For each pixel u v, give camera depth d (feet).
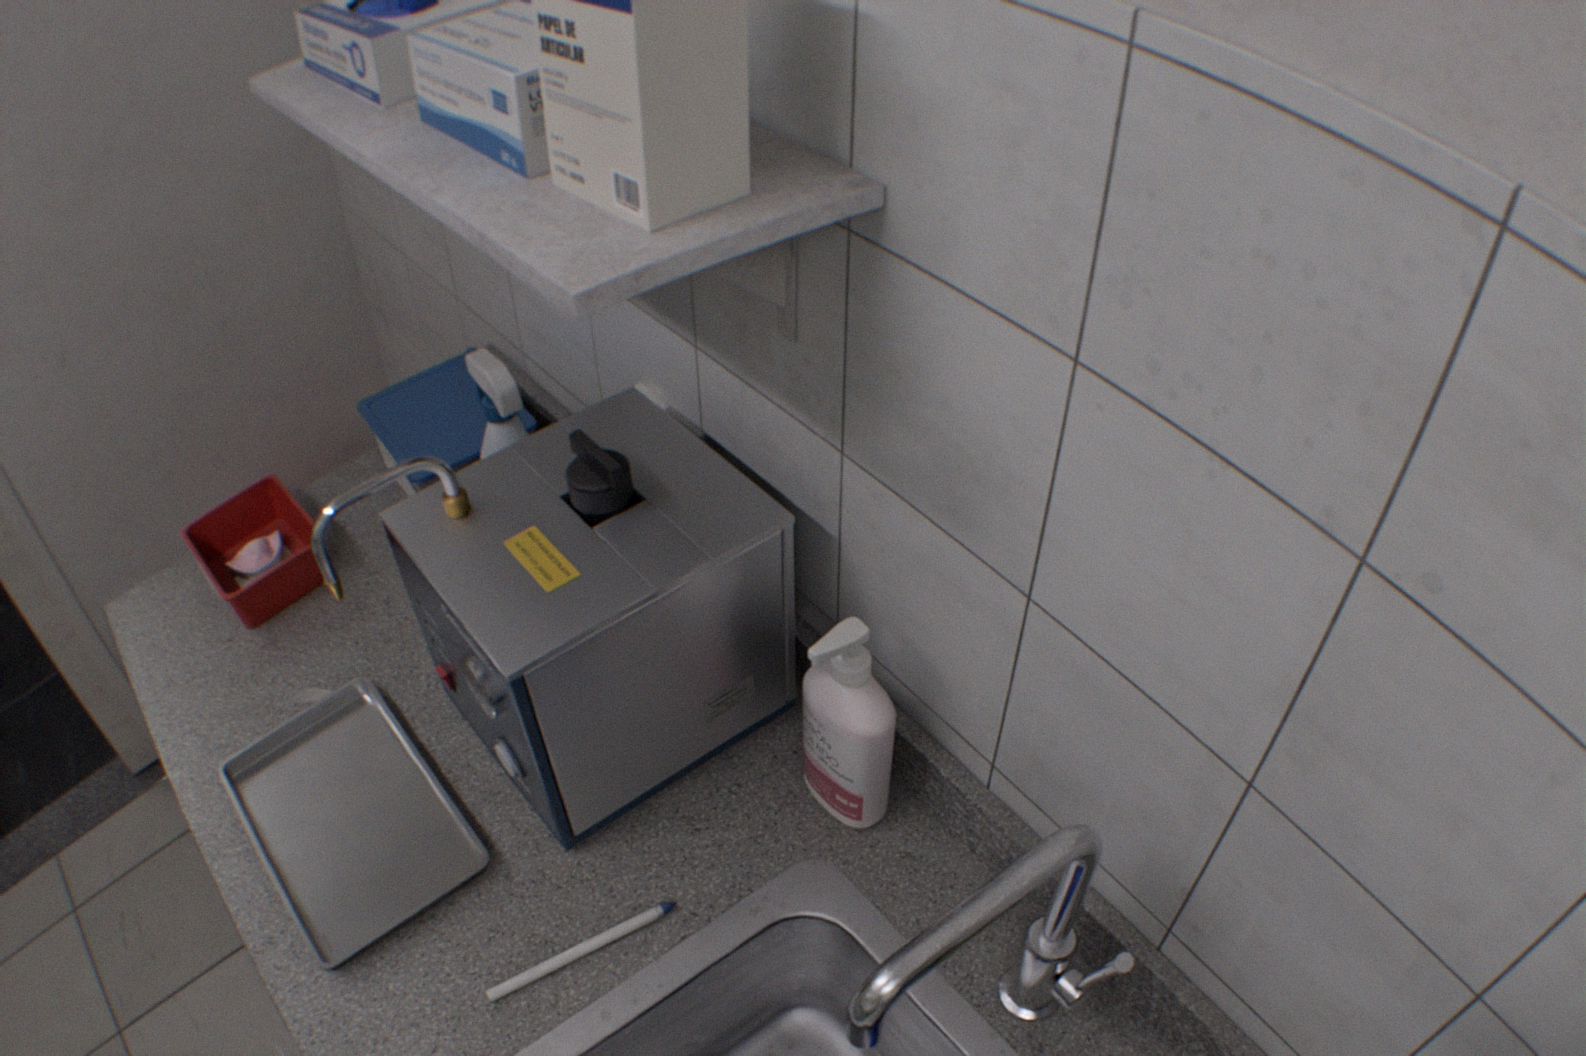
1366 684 1.842
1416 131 1.171
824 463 2.881
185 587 3.862
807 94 2.055
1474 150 1.138
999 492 2.385
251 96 4.240
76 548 5.296
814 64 1.979
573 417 3.105
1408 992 2.155
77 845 6.550
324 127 2.383
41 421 4.626
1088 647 2.444
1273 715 2.084
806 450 2.914
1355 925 2.196
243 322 5.176
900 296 2.249
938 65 1.747
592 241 1.901
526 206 2.001
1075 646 2.480
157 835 6.625
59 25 3.211
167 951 6.159
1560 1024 1.818
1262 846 2.321
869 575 3.026
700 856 3.263
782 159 2.119
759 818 3.341
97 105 3.672
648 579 2.733
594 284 1.807
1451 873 1.893
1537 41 0.957
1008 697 2.817
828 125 2.072
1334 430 1.601
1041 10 1.501
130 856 6.525
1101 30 1.446
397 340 5.518
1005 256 1.943
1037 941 2.759
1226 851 2.434
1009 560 2.497
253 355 5.368
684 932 3.126
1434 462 1.479
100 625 5.749
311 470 6.202
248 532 3.982
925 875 3.249
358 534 4.010
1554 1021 1.829
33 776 6.857
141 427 5.136
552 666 2.641
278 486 3.879
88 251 4.198
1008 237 1.906
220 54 3.944
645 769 3.208
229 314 5.077
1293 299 1.514
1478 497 1.447
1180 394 1.820
